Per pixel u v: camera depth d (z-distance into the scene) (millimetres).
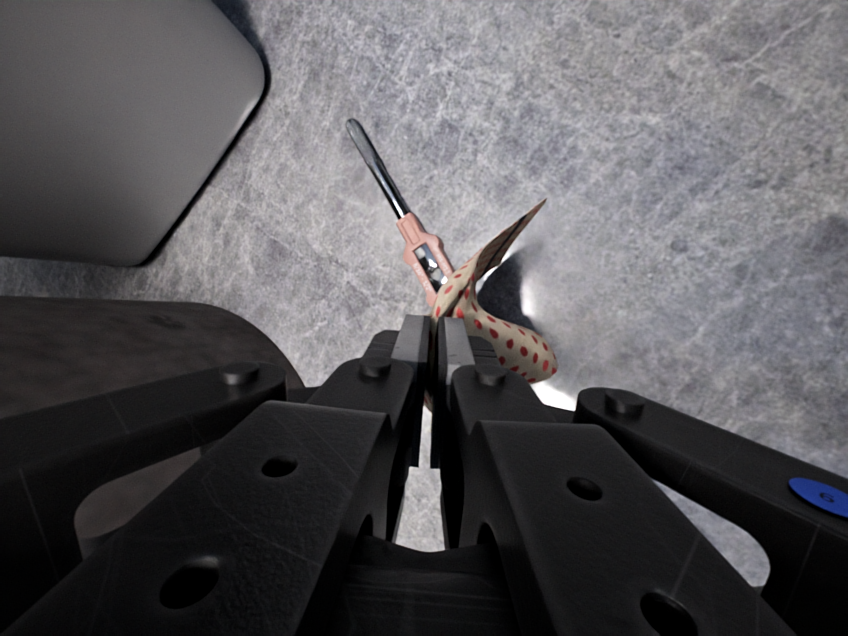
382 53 279
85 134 238
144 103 248
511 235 201
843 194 201
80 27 201
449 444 57
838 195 201
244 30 317
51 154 234
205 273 338
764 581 217
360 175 288
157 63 237
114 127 246
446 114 266
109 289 378
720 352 220
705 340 222
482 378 55
